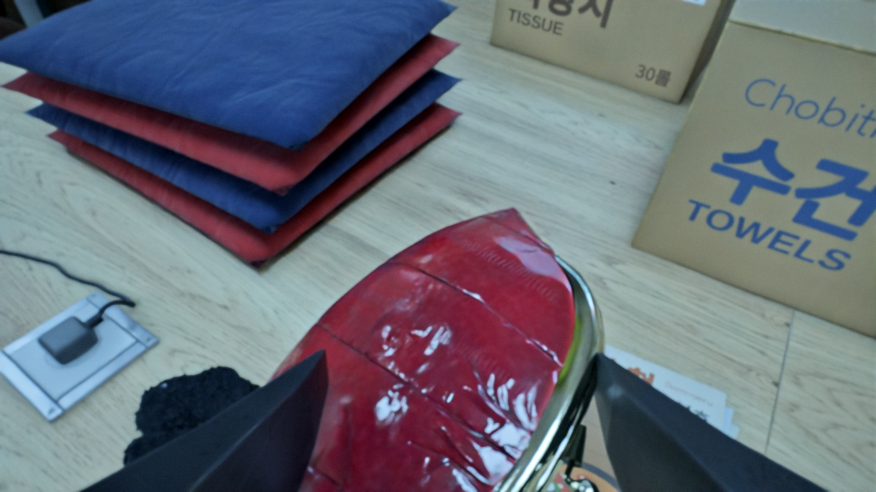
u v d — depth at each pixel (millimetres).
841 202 522
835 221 535
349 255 643
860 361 571
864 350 583
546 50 1069
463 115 908
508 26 1087
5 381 494
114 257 618
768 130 517
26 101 858
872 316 578
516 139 861
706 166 569
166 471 76
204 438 85
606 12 961
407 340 132
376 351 134
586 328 122
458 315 131
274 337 549
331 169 637
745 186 561
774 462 78
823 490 71
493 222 163
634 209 744
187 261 620
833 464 483
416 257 158
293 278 610
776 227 570
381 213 705
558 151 842
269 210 570
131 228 655
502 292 133
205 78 554
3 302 561
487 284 136
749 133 527
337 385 132
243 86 550
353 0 736
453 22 1217
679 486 83
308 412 110
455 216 709
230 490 82
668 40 929
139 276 599
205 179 601
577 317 126
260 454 91
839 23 484
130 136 644
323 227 678
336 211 702
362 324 146
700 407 499
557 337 123
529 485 103
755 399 528
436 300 138
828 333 598
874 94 456
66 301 567
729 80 508
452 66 1046
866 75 451
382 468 110
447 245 156
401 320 137
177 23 637
